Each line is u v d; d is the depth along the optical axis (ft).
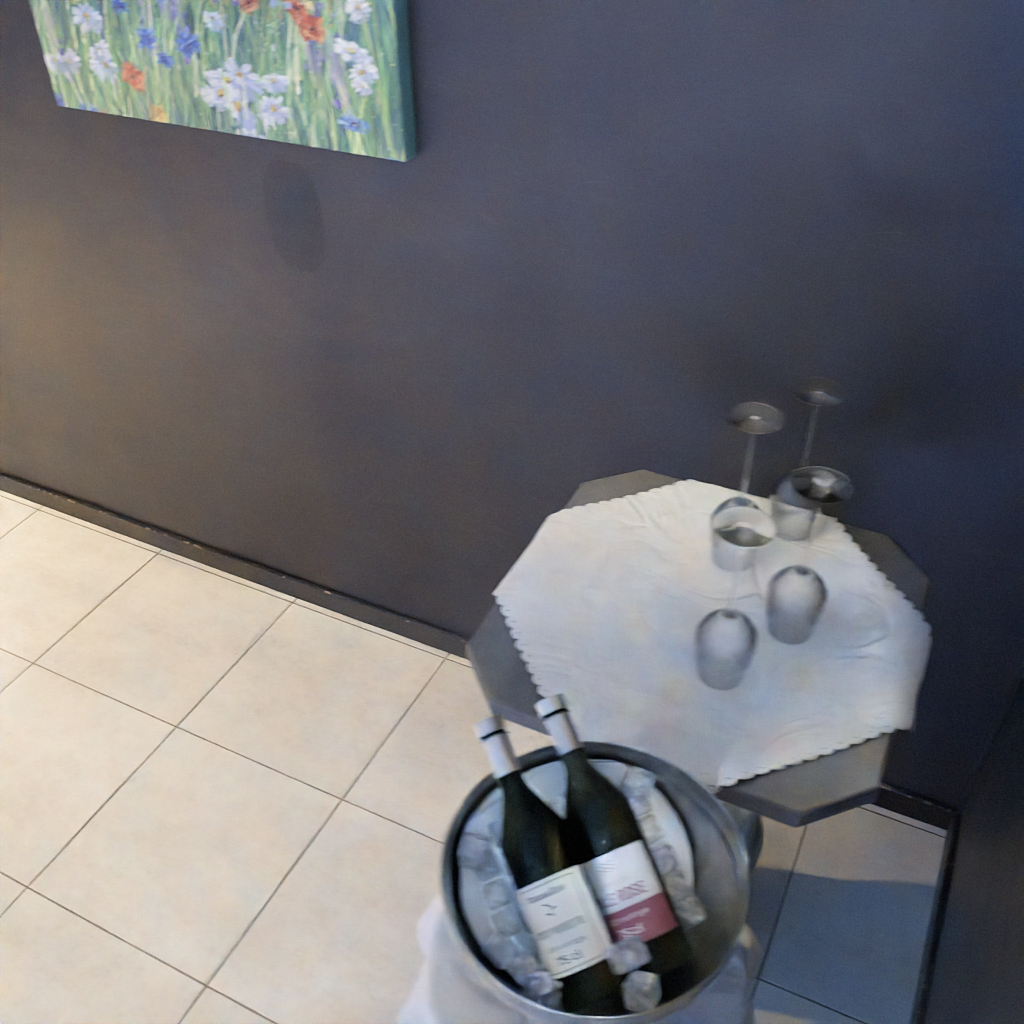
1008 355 4.774
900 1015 5.770
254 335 6.976
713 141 4.815
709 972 3.339
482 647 4.419
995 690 5.923
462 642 7.849
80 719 7.530
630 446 6.088
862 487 5.541
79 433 8.623
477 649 4.410
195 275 6.894
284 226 6.294
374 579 7.956
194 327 7.201
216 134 6.115
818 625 4.480
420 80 5.309
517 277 5.752
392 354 6.512
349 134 5.542
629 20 4.662
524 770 3.828
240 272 6.690
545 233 5.509
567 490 6.517
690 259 5.219
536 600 4.618
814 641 4.407
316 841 6.711
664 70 4.724
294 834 6.754
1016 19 3.989
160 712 7.579
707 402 5.671
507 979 3.434
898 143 4.454
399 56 5.166
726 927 3.451
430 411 6.652
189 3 5.507
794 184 4.762
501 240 5.658
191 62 5.729
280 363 7.021
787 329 5.203
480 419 6.498
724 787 3.853
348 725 7.468
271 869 6.552
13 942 6.166
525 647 4.406
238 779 7.102
